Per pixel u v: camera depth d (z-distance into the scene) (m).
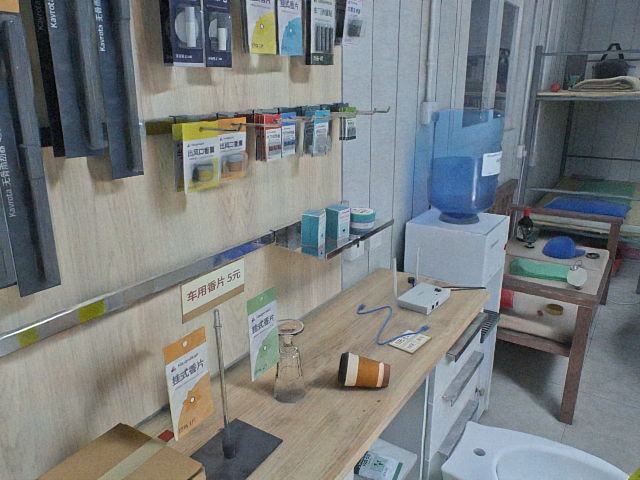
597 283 2.651
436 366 1.335
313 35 1.165
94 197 0.849
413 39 1.811
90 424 0.919
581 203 3.650
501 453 1.469
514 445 1.495
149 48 0.888
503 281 2.165
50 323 0.781
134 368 0.982
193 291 0.784
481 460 1.436
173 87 0.946
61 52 0.680
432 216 1.965
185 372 0.769
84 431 0.911
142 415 1.020
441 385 1.406
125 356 0.959
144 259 0.958
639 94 3.177
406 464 1.392
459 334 1.430
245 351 1.269
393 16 1.656
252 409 1.084
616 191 4.421
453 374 1.495
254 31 1.000
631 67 4.300
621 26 4.714
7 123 0.665
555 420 2.193
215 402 1.110
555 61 4.072
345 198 1.596
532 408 2.274
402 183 1.947
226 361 1.213
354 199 1.646
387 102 1.725
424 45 1.899
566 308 2.355
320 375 1.207
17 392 0.795
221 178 1.021
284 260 1.344
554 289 2.077
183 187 0.942
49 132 0.730
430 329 1.422
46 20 0.688
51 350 0.831
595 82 3.463
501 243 1.913
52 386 0.843
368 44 1.552
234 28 1.050
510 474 1.480
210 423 1.042
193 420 0.802
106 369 0.928
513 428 2.146
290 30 1.105
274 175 1.246
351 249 1.628
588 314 1.990
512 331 2.287
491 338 2.058
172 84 0.943
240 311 1.225
